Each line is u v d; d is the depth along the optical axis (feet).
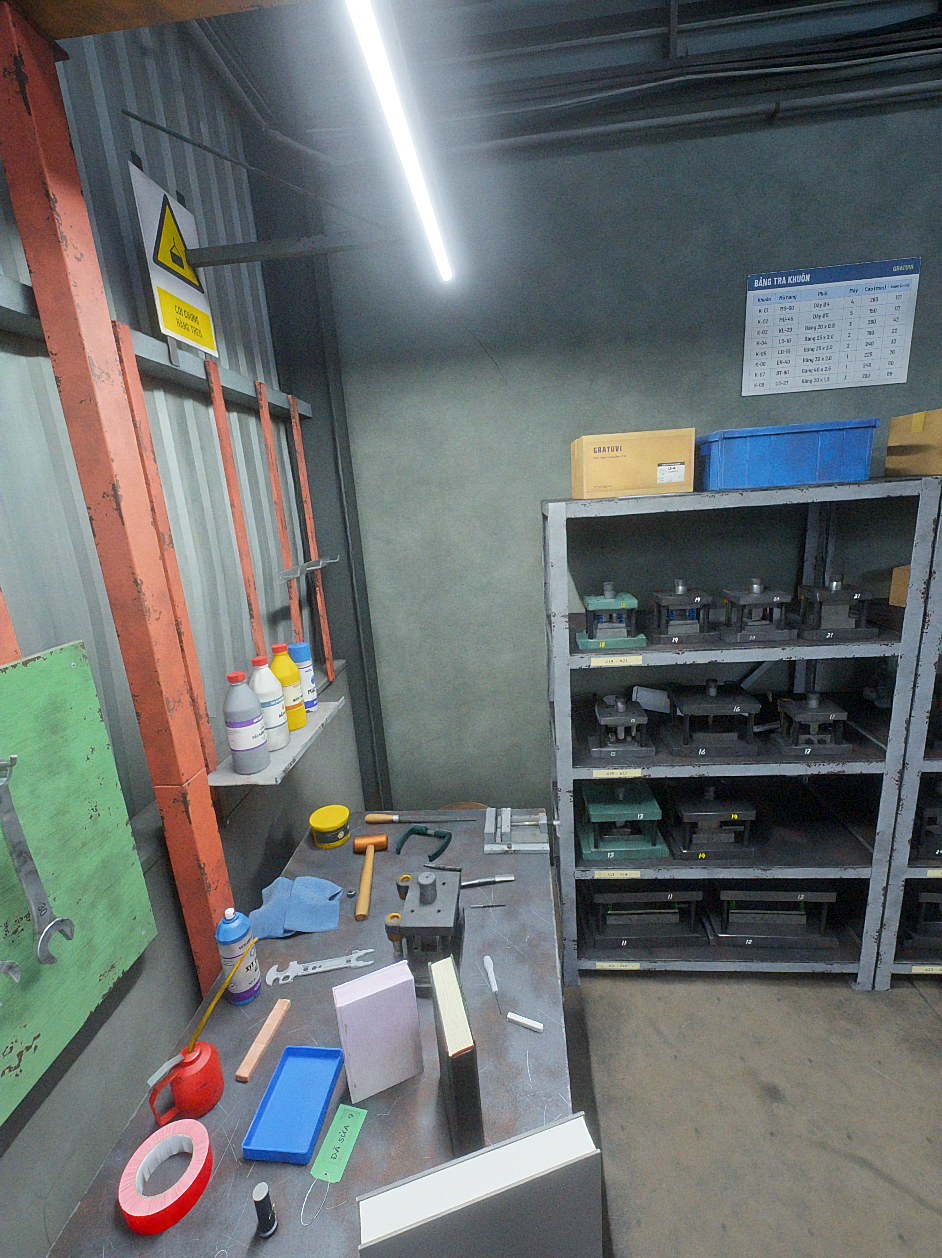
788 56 5.815
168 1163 2.783
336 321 7.023
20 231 2.842
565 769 5.964
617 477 5.766
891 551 7.209
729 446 5.457
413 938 3.959
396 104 2.553
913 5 6.003
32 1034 2.668
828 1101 5.293
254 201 6.309
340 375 7.133
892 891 6.030
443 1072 2.790
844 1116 5.163
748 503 5.142
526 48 6.055
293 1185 2.656
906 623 5.291
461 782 8.567
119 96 4.302
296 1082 3.113
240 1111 2.997
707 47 6.230
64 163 2.885
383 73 2.352
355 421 7.317
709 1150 4.972
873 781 7.594
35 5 2.669
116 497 3.160
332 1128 2.881
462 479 7.399
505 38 6.240
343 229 6.753
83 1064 3.100
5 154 2.757
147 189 3.973
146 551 3.365
